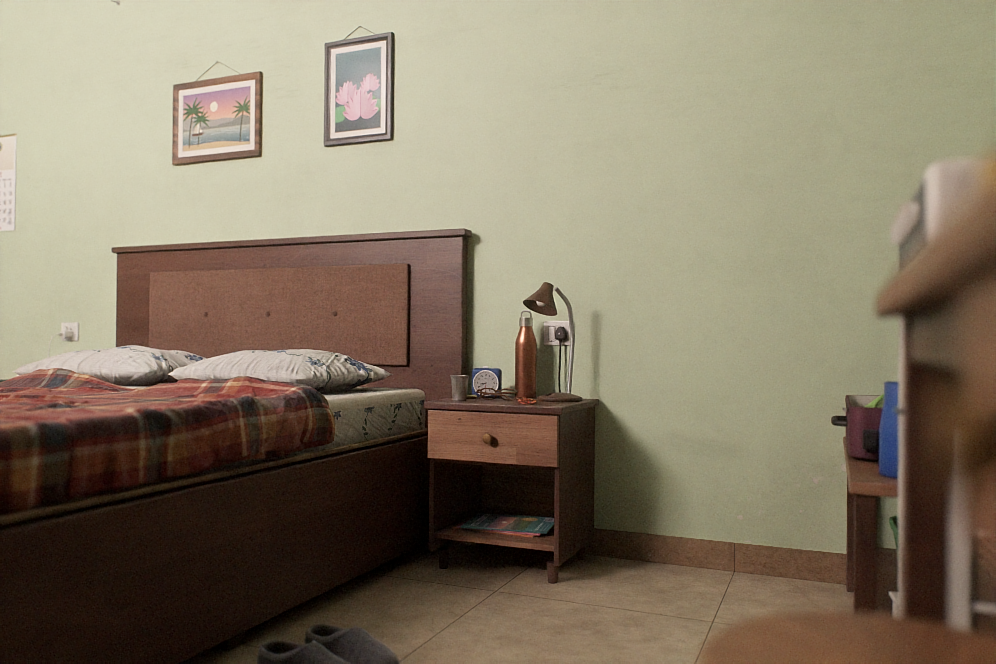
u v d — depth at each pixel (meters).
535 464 2.292
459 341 2.771
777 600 2.180
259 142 3.175
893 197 2.297
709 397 2.493
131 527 1.487
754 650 0.632
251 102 3.198
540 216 2.720
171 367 2.719
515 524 2.497
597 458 2.632
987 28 2.210
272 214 3.163
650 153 2.575
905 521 0.794
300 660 1.595
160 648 1.553
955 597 0.933
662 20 2.564
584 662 1.744
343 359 2.495
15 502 1.326
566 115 2.688
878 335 2.308
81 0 3.594
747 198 2.455
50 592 1.334
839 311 2.349
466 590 2.244
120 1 3.500
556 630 1.937
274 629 1.927
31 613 1.302
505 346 2.765
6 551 1.262
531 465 2.298
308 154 3.099
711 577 2.390
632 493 2.585
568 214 2.681
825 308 2.364
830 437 2.355
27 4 3.733
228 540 1.727
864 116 2.329
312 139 3.092
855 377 2.331
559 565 2.284
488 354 2.790
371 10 2.994
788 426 2.401
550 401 2.474
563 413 2.271
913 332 0.764
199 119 3.302
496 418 2.341
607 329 2.624
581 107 2.667
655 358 2.560
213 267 3.204
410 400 2.594
